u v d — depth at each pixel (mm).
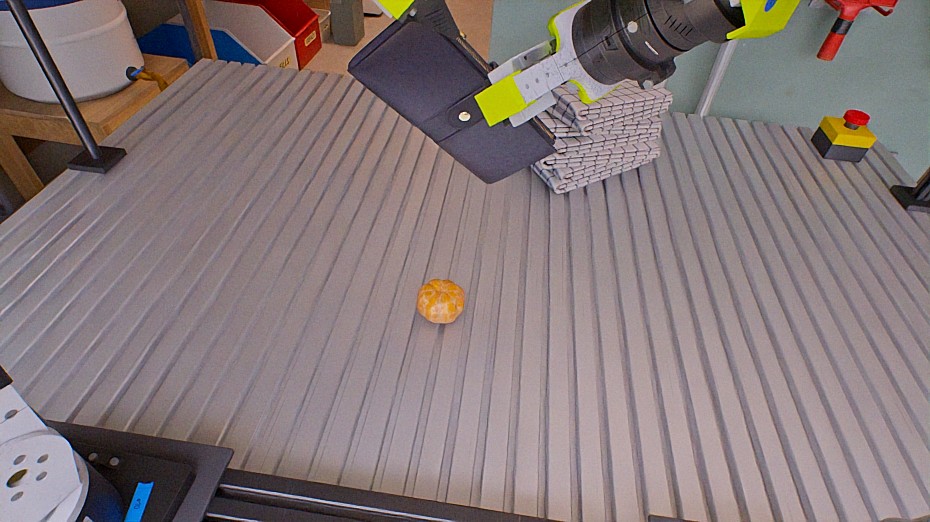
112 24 1727
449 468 510
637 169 917
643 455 519
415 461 513
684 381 591
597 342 633
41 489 316
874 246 780
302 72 1091
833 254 761
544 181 847
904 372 613
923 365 622
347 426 523
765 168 922
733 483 516
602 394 579
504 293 667
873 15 1121
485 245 732
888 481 520
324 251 704
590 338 622
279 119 947
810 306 683
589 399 562
